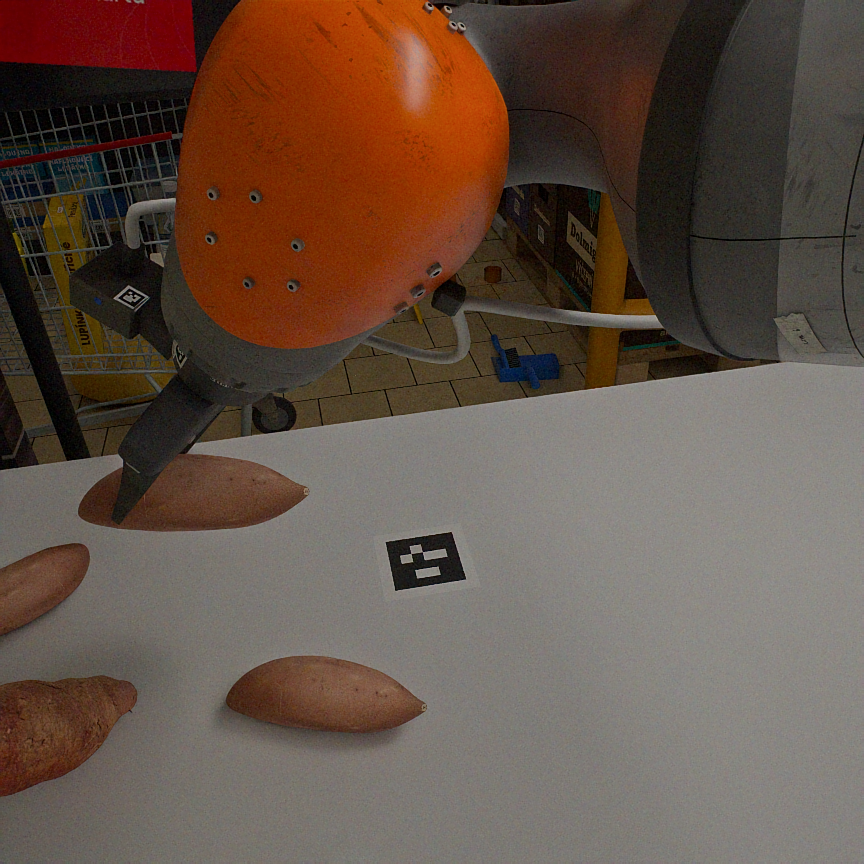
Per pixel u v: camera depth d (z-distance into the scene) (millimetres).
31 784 577
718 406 1018
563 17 328
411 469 931
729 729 638
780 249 213
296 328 336
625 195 253
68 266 1533
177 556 824
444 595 767
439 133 261
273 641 727
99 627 748
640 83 234
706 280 232
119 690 648
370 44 251
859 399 1020
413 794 602
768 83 201
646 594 759
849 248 206
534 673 689
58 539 851
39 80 1138
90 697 620
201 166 291
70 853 574
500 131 292
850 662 688
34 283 3240
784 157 203
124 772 625
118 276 440
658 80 219
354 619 746
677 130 216
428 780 611
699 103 210
